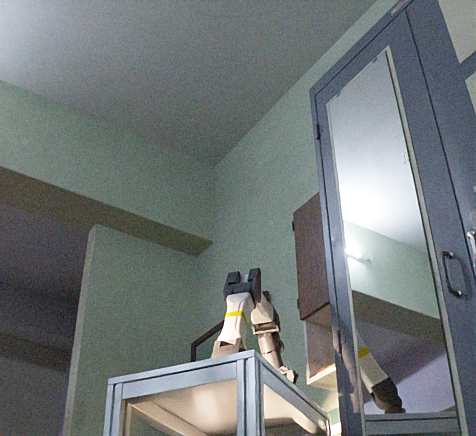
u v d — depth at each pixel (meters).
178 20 3.235
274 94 3.647
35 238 4.729
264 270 3.223
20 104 3.507
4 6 3.125
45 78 3.516
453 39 1.711
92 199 3.471
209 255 3.786
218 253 3.699
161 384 1.372
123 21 3.230
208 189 3.987
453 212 1.515
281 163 3.427
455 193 1.534
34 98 3.584
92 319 3.321
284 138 3.487
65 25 3.237
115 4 3.146
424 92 1.747
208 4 3.161
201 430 1.676
